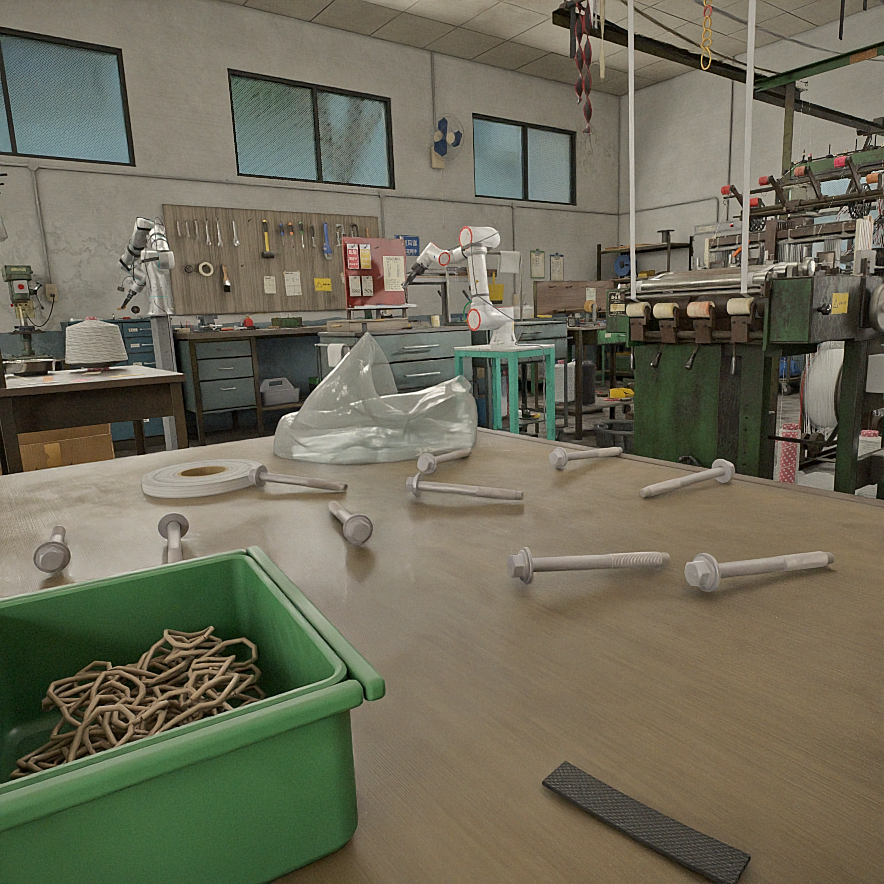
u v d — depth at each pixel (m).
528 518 0.449
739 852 0.167
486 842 0.177
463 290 7.151
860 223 2.180
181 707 0.194
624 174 8.405
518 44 6.535
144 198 5.266
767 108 6.886
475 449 0.680
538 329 4.377
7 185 4.733
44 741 0.221
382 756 0.213
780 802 0.187
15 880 0.135
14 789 0.132
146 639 0.244
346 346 3.598
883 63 6.016
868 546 0.375
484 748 0.215
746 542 0.389
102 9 4.933
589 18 2.234
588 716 0.230
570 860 0.170
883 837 0.174
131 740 0.183
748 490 0.495
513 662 0.267
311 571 0.371
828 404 3.467
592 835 0.178
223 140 5.563
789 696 0.237
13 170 4.742
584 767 0.204
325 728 0.166
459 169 7.009
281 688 0.229
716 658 0.264
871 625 0.285
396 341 3.752
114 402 1.829
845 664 0.256
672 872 0.165
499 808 0.189
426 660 0.271
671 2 5.755
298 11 5.650
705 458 2.311
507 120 7.325
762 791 0.191
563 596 0.326
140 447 2.345
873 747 0.208
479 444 0.705
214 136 5.516
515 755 0.211
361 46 6.179
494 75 7.117
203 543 0.425
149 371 1.984
